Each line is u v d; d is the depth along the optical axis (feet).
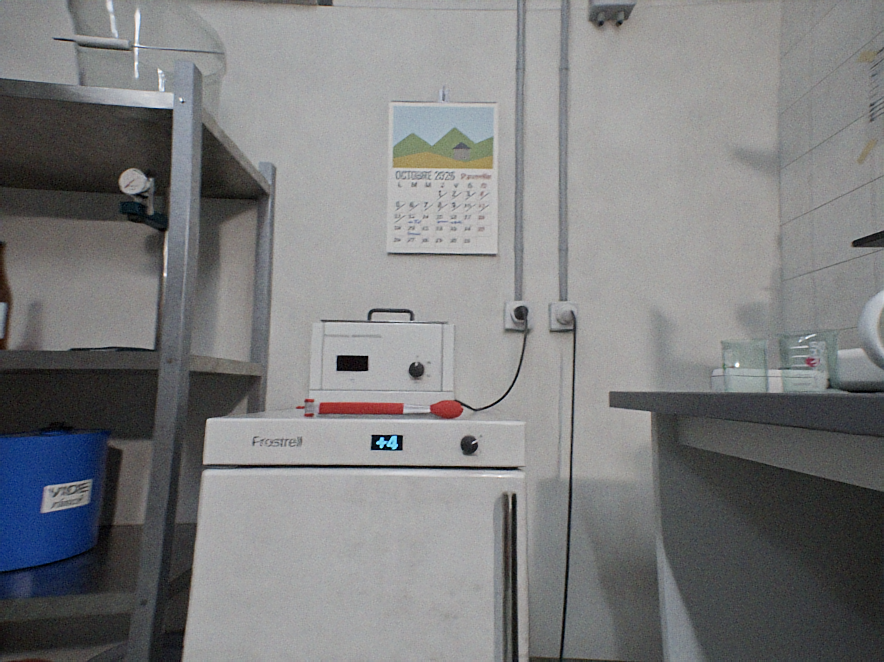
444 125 4.240
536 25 4.389
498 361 4.090
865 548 2.271
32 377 4.076
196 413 4.046
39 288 4.149
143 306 4.135
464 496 2.330
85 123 3.141
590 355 4.096
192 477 3.995
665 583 2.252
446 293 4.149
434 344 2.849
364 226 4.208
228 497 2.330
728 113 4.306
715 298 4.145
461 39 4.377
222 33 4.375
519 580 2.292
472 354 4.096
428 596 2.285
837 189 3.657
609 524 3.958
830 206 3.708
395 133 4.233
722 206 4.225
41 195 4.227
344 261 4.177
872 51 3.479
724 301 4.142
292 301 4.141
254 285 4.031
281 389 4.066
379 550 2.305
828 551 2.269
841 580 2.257
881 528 2.280
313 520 2.319
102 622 3.891
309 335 4.112
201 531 2.315
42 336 4.110
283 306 4.137
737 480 2.298
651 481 3.993
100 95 2.929
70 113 3.043
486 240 4.138
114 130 3.198
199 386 4.069
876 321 1.130
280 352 4.097
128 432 4.032
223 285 4.154
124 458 4.011
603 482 3.991
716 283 4.158
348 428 2.375
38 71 4.331
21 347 4.100
